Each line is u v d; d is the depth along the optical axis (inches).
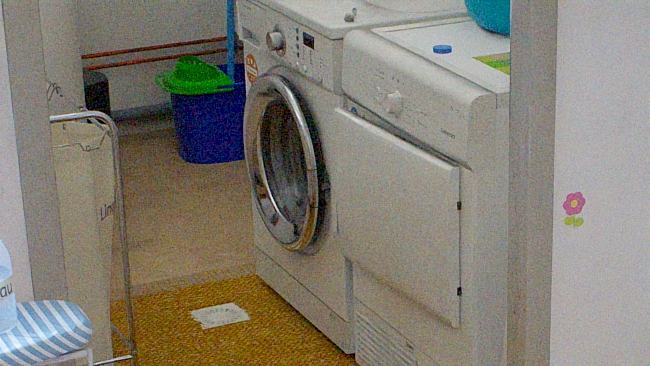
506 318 132.94
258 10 162.73
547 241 116.36
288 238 165.17
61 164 138.96
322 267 163.03
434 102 133.82
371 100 143.88
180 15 226.55
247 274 182.88
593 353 122.87
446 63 137.58
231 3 212.19
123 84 226.20
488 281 136.16
